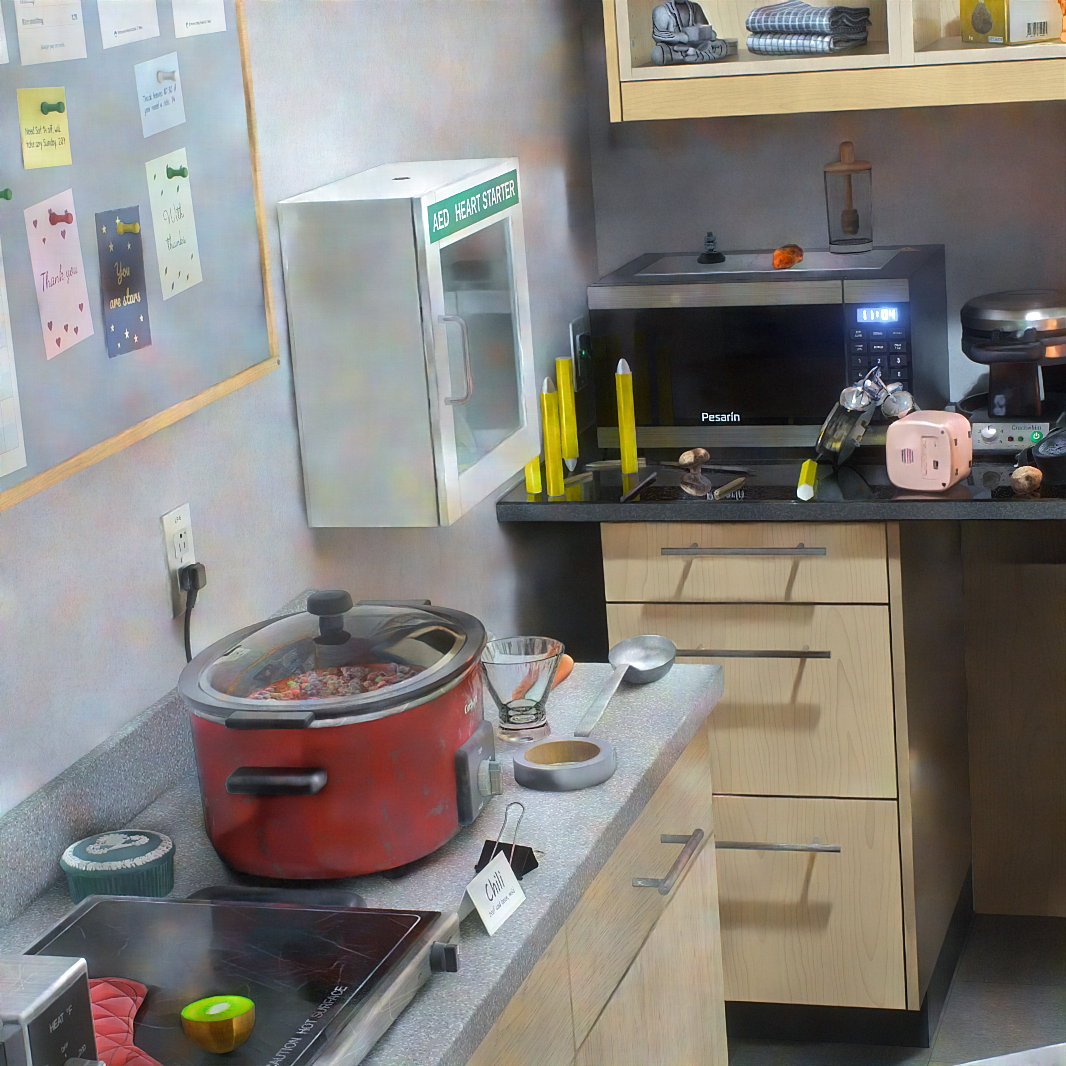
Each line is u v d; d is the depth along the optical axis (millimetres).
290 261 3153
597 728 2894
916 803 3967
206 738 2469
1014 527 4421
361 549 3415
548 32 4239
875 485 3876
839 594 3865
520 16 4092
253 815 2454
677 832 2958
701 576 3919
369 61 3447
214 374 2938
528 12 4134
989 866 4585
